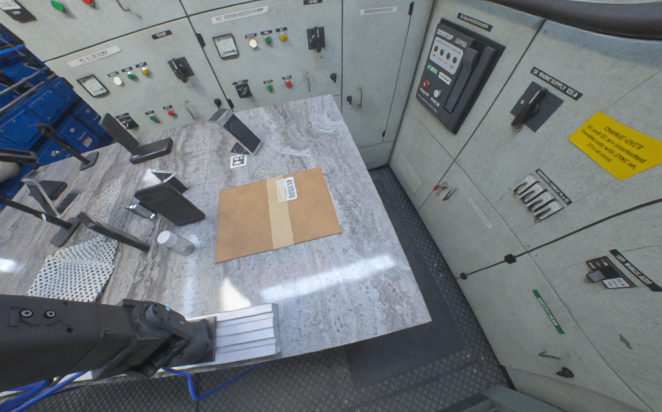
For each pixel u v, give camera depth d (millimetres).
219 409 844
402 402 811
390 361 903
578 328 459
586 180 396
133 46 565
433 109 837
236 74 735
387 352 926
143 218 499
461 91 668
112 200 547
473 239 828
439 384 832
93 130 1995
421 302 343
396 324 328
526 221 576
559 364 521
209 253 430
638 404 379
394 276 373
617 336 384
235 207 488
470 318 967
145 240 461
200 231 463
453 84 694
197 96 762
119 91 657
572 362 483
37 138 1381
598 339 418
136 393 884
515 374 721
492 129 619
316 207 468
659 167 290
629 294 354
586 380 455
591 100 351
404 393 829
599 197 377
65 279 398
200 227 469
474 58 565
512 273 661
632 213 330
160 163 617
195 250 436
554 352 533
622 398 397
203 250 435
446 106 757
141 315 209
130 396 877
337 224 439
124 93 668
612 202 356
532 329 606
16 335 105
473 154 726
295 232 437
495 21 492
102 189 579
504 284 705
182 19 550
